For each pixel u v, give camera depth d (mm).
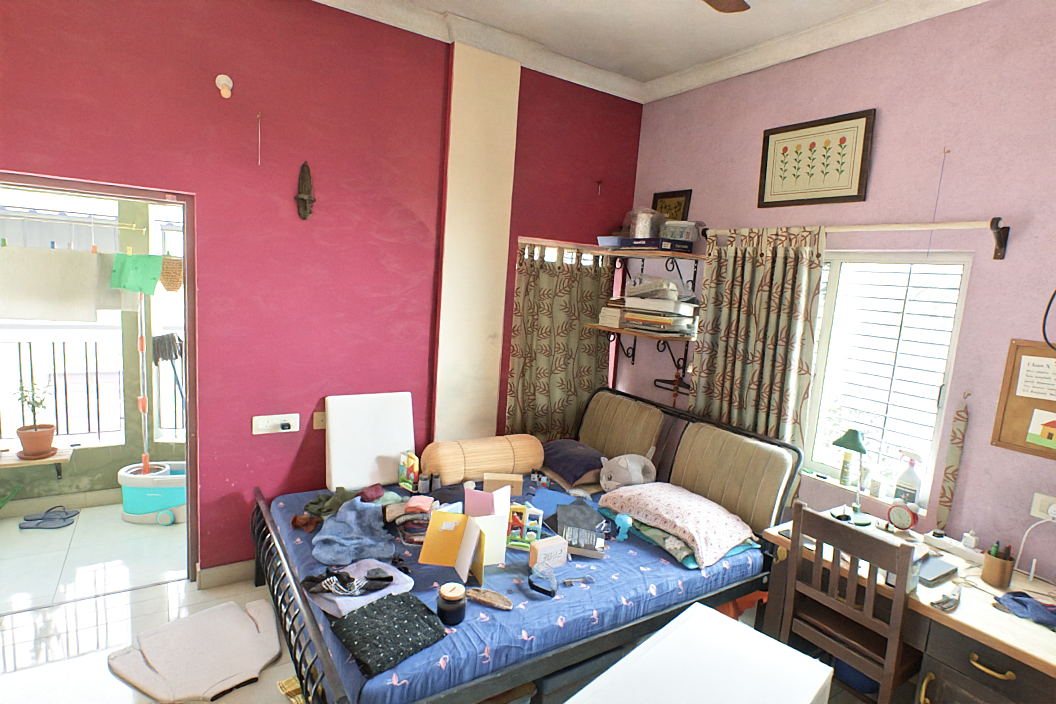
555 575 2214
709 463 2859
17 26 2079
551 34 2978
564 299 3668
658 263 3640
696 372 3302
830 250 2748
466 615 1914
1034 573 2089
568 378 3772
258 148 2564
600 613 2014
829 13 2545
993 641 1632
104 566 2860
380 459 2980
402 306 3054
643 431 3262
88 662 2197
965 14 2238
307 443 2895
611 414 3513
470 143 3069
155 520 3329
